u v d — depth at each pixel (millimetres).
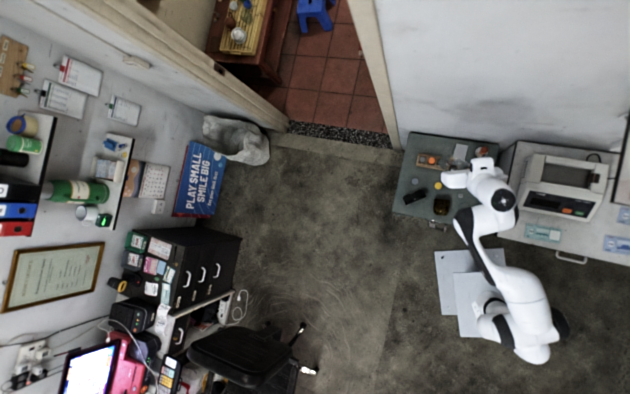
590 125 1109
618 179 806
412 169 1681
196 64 1536
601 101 919
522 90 959
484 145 1578
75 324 1929
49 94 1547
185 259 2033
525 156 1413
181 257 2008
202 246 2174
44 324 1756
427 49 845
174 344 2077
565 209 1276
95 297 2020
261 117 2233
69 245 1782
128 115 1968
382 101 1305
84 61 1671
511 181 1423
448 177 1080
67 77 1596
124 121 1951
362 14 733
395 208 1694
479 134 1504
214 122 2448
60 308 1822
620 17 585
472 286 1631
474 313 1619
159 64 1519
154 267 2053
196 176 2604
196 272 2173
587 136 1220
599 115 1014
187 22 2260
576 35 660
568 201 1260
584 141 1282
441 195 1625
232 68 2732
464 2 636
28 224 1342
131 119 1993
